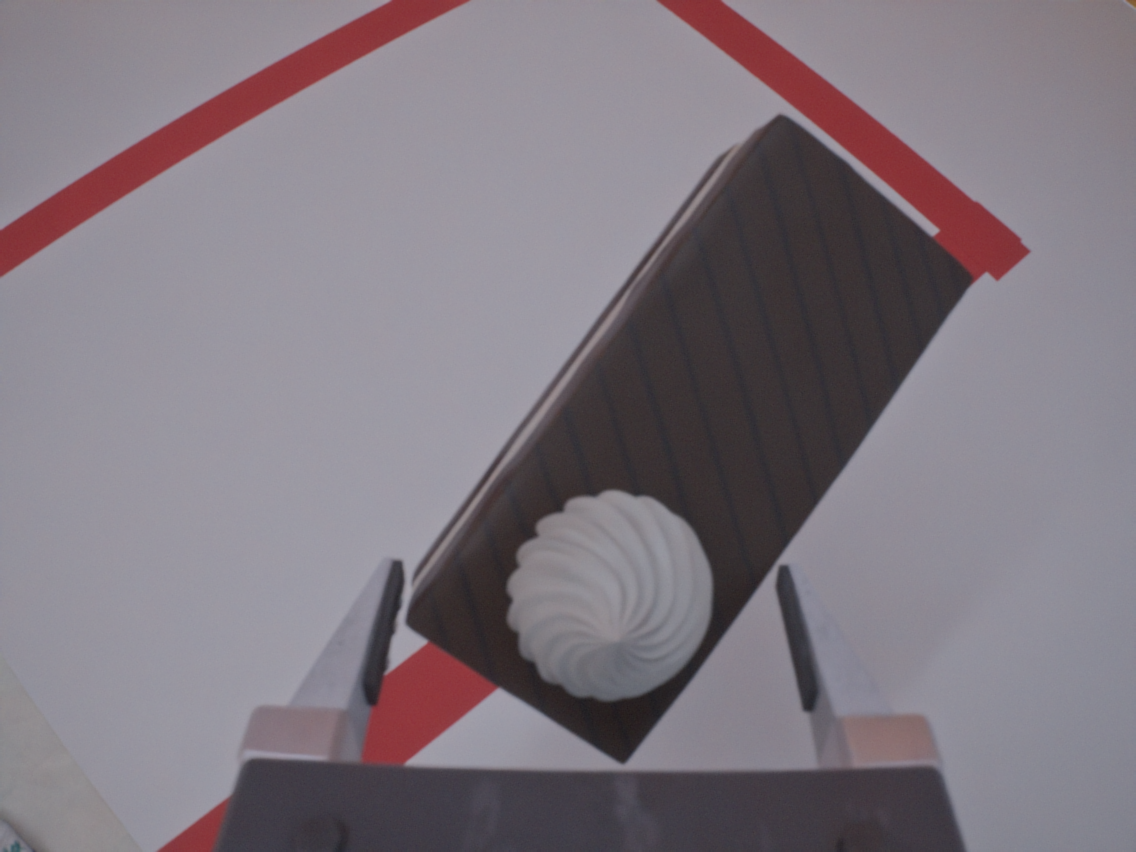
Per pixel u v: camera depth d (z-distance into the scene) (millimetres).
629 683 149
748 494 167
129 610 335
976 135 440
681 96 447
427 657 329
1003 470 361
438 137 435
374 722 319
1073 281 402
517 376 378
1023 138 441
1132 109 455
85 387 376
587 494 163
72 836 298
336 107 444
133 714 318
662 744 316
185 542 347
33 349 385
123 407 372
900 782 111
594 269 401
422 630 162
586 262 403
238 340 386
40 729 314
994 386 378
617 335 161
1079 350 386
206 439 366
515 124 438
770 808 109
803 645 153
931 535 349
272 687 324
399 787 112
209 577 341
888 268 166
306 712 134
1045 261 407
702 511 166
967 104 450
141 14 481
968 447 365
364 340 386
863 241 165
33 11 488
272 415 371
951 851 102
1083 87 460
